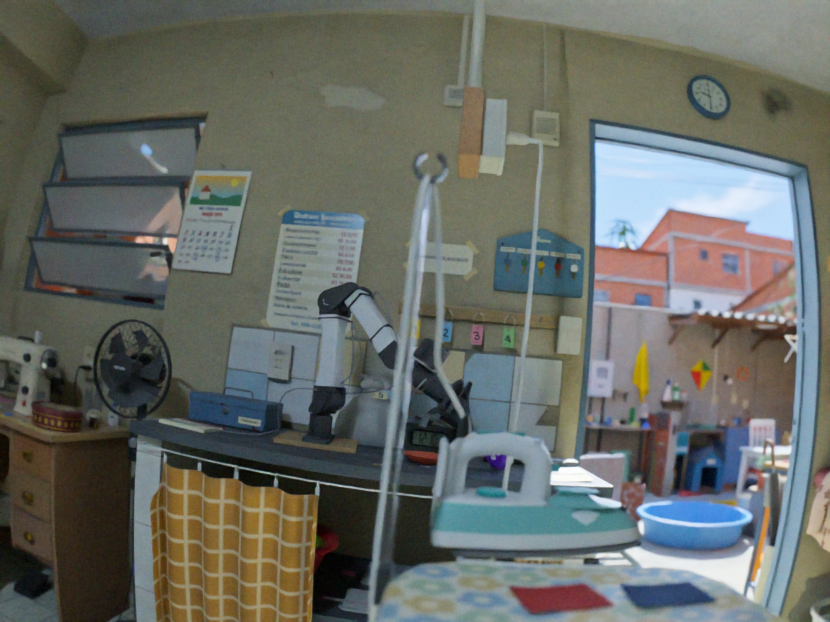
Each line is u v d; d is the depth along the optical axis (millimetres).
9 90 1768
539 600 410
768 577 1597
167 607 1112
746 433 5660
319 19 1983
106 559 1475
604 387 6178
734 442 5655
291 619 1063
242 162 1882
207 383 1741
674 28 1758
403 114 1873
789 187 1879
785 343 6237
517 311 1722
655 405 6248
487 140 850
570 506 601
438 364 625
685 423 6173
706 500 5041
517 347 1702
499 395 1672
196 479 1140
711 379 6244
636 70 1859
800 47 1588
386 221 1803
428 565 505
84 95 2023
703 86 1807
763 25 1557
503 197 1792
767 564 1679
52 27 1787
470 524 577
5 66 1693
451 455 633
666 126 1807
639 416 6239
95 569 1398
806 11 1374
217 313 1782
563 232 1757
